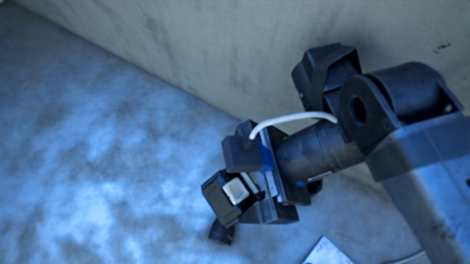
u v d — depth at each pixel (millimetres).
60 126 666
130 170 625
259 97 542
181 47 537
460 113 188
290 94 478
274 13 347
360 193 612
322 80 280
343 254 553
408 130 182
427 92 198
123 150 644
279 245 566
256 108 587
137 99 700
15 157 633
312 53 297
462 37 254
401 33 281
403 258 559
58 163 629
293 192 313
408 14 262
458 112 188
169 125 672
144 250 558
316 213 593
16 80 718
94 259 550
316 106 297
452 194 166
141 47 631
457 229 158
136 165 630
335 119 264
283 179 306
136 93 707
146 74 731
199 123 675
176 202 598
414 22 265
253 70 476
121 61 747
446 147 176
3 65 736
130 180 616
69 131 662
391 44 297
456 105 190
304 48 370
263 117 605
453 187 167
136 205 594
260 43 408
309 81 308
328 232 578
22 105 688
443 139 178
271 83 480
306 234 576
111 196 601
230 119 681
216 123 676
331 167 293
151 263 549
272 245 566
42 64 739
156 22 509
